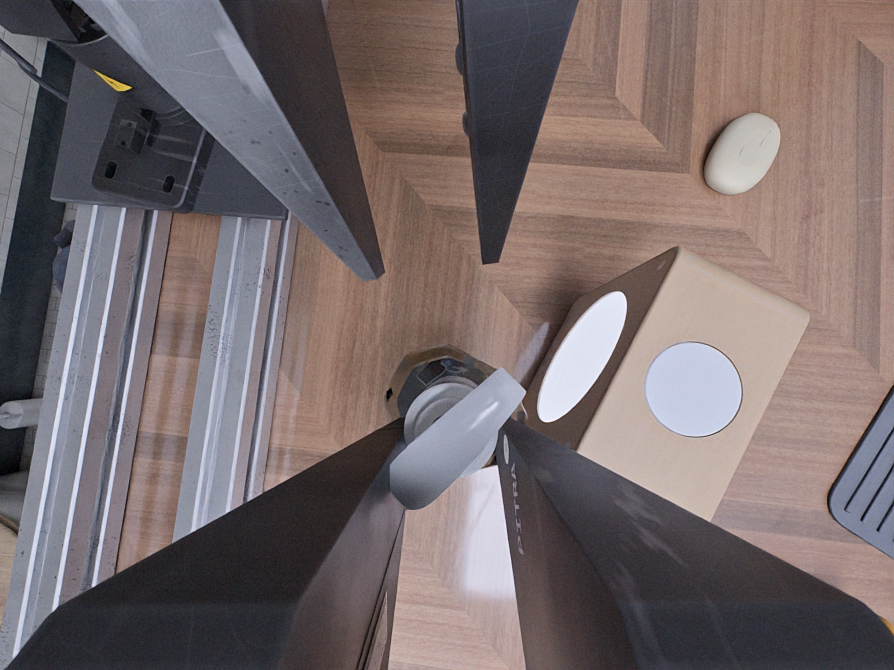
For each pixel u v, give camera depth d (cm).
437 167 27.7
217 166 23.5
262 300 23.8
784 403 25.3
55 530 22.7
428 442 7.6
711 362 13.0
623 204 26.9
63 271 110.8
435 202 27.5
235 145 6.1
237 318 23.3
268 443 26.4
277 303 25.8
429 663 24.9
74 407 23.3
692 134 27.0
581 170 27.2
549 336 26.3
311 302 27.3
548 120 27.6
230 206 23.3
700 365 13.0
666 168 26.9
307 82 6.7
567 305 26.5
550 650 5.3
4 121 105.7
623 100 27.5
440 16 28.7
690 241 26.4
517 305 26.6
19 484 97.8
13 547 70.5
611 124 27.4
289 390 26.9
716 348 13.0
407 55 28.5
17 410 103.8
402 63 28.5
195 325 27.6
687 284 13.2
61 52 118.1
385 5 29.0
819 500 24.7
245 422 23.3
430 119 28.0
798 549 24.5
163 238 27.6
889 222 25.9
